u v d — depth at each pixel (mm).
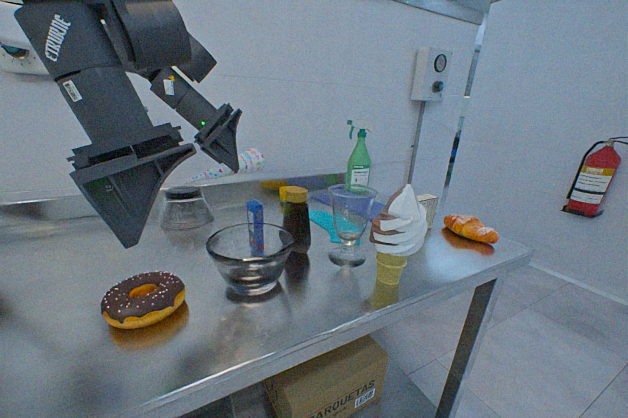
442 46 1154
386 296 425
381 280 458
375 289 441
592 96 1737
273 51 848
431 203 653
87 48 215
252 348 325
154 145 275
